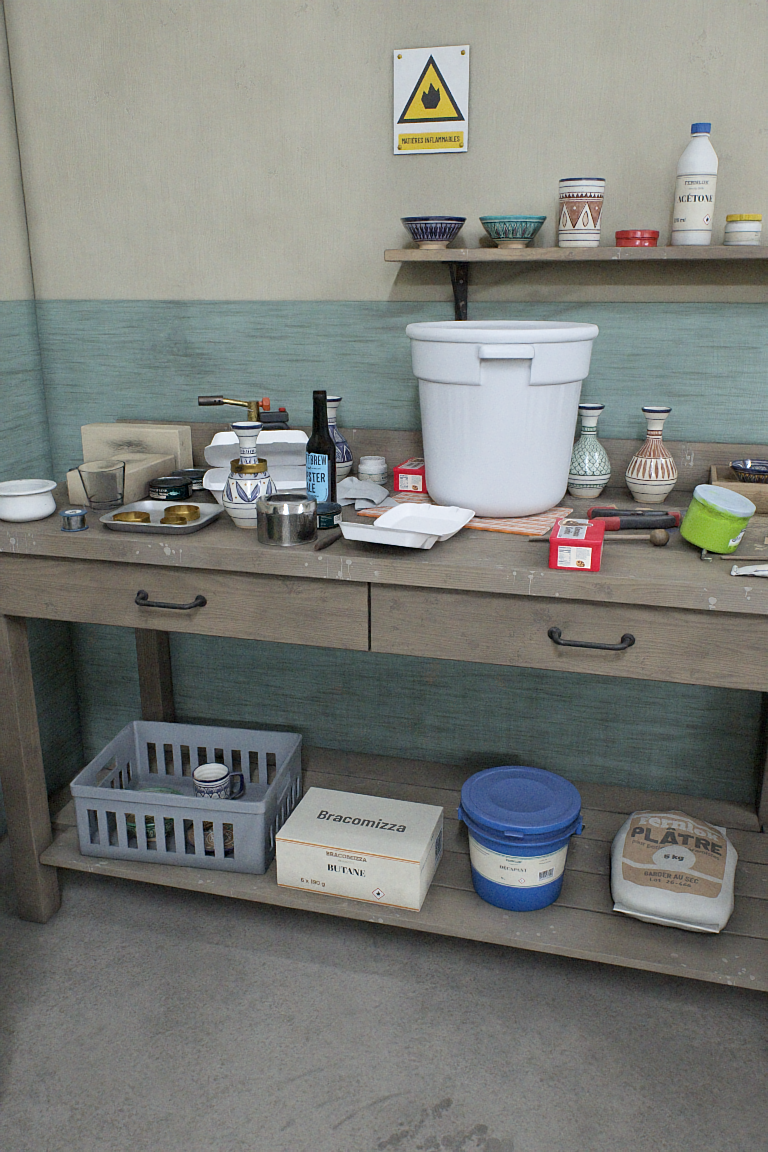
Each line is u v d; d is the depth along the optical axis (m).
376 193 1.969
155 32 1.994
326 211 2.007
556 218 1.891
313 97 1.948
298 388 2.132
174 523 1.641
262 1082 1.584
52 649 2.422
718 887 1.704
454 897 1.795
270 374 2.140
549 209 1.890
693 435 1.937
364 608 1.549
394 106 1.906
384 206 1.973
